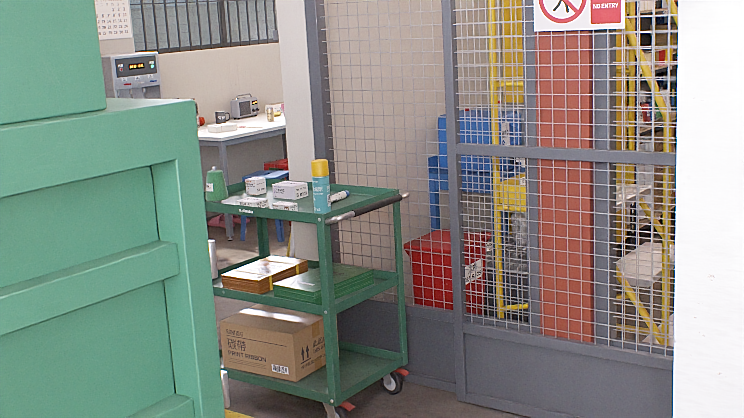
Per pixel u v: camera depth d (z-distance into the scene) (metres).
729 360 0.652
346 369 3.760
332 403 3.428
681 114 0.637
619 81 5.466
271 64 7.811
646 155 3.027
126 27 6.550
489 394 3.602
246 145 7.642
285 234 6.641
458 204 3.493
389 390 3.827
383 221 4.410
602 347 3.263
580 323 3.340
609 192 3.206
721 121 0.622
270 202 3.707
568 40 3.149
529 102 3.314
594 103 3.172
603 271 3.279
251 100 7.463
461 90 4.902
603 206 3.229
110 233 1.607
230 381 4.033
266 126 6.822
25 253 1.475
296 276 3.670
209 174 3.693
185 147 1.642
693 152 0.637
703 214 0.642
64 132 1.436
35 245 1.488
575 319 3.349
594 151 3.130
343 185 3.798
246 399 3.835
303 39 3.858
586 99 3.154
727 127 0.621
